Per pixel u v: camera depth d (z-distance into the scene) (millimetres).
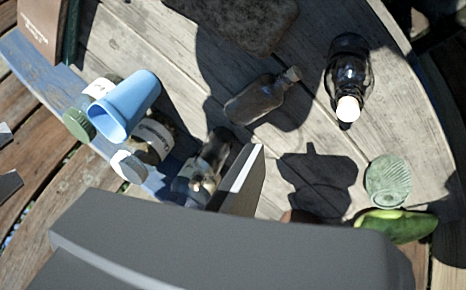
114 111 263
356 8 172
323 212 418
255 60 253
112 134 314
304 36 212
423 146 236
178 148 448
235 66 269
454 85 468
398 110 222
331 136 287
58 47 307
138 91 297
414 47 711
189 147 431
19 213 296
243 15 177
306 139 308
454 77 479
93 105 278
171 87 335
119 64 340
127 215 61
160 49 290
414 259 332
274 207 471
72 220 61
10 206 288
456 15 562
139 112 296
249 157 105
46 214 328
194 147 424
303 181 375
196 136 398
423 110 207
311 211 431
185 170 386
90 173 403
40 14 255
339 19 186
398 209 331
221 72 283
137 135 346
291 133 311
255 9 169
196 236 53
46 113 380
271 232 51
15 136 328
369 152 279
